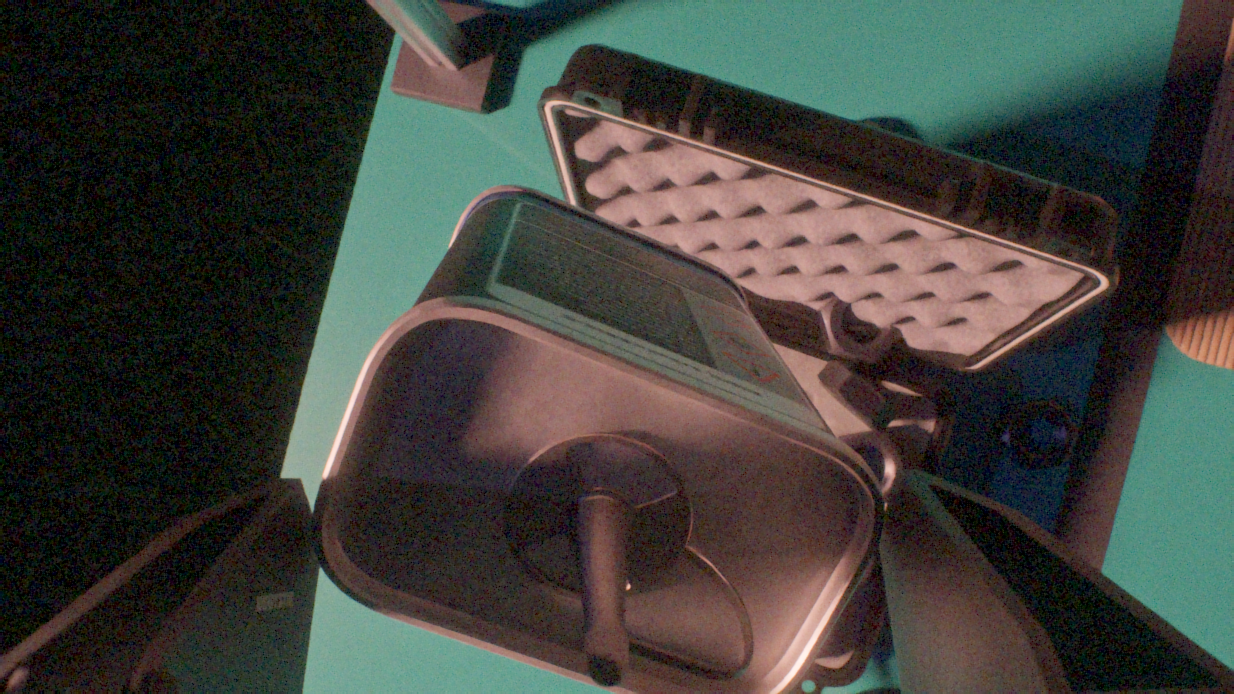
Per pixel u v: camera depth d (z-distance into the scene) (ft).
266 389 4.389
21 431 4.557
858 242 1.191
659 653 0.335
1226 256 1.609
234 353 4.415
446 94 1.774
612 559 0.368
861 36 1.713
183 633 0.283
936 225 0.987
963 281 1.171
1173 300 1.619
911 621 0.380
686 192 1.238
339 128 4.371
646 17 1.767
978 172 0.947
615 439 0.403
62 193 4.335
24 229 4.581
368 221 1.830
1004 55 1.679
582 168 1.245
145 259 4.488
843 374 1.402
